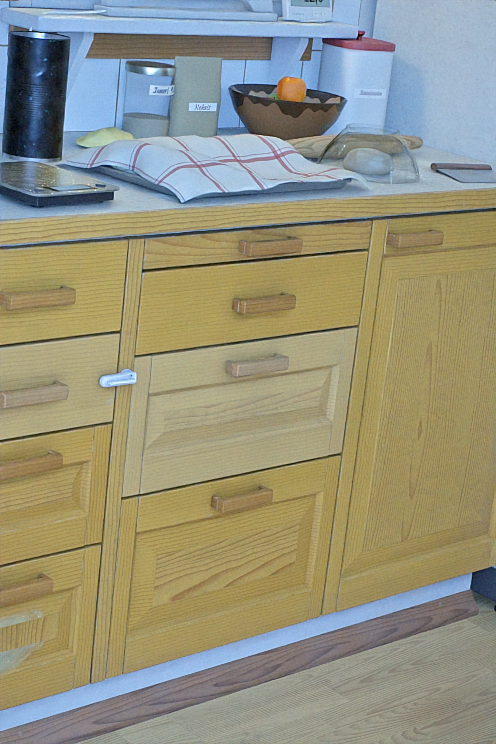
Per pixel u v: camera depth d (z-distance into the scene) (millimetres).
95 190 2433
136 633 2717
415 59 3377
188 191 2536
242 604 2868
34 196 2376
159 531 2690
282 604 2929
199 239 2553
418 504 3106
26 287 2362
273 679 3028
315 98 3275
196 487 2704
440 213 2922
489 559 3307
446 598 3352
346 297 2810
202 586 2782
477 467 3195
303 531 2919
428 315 2968
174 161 2589
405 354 2957
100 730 2769
